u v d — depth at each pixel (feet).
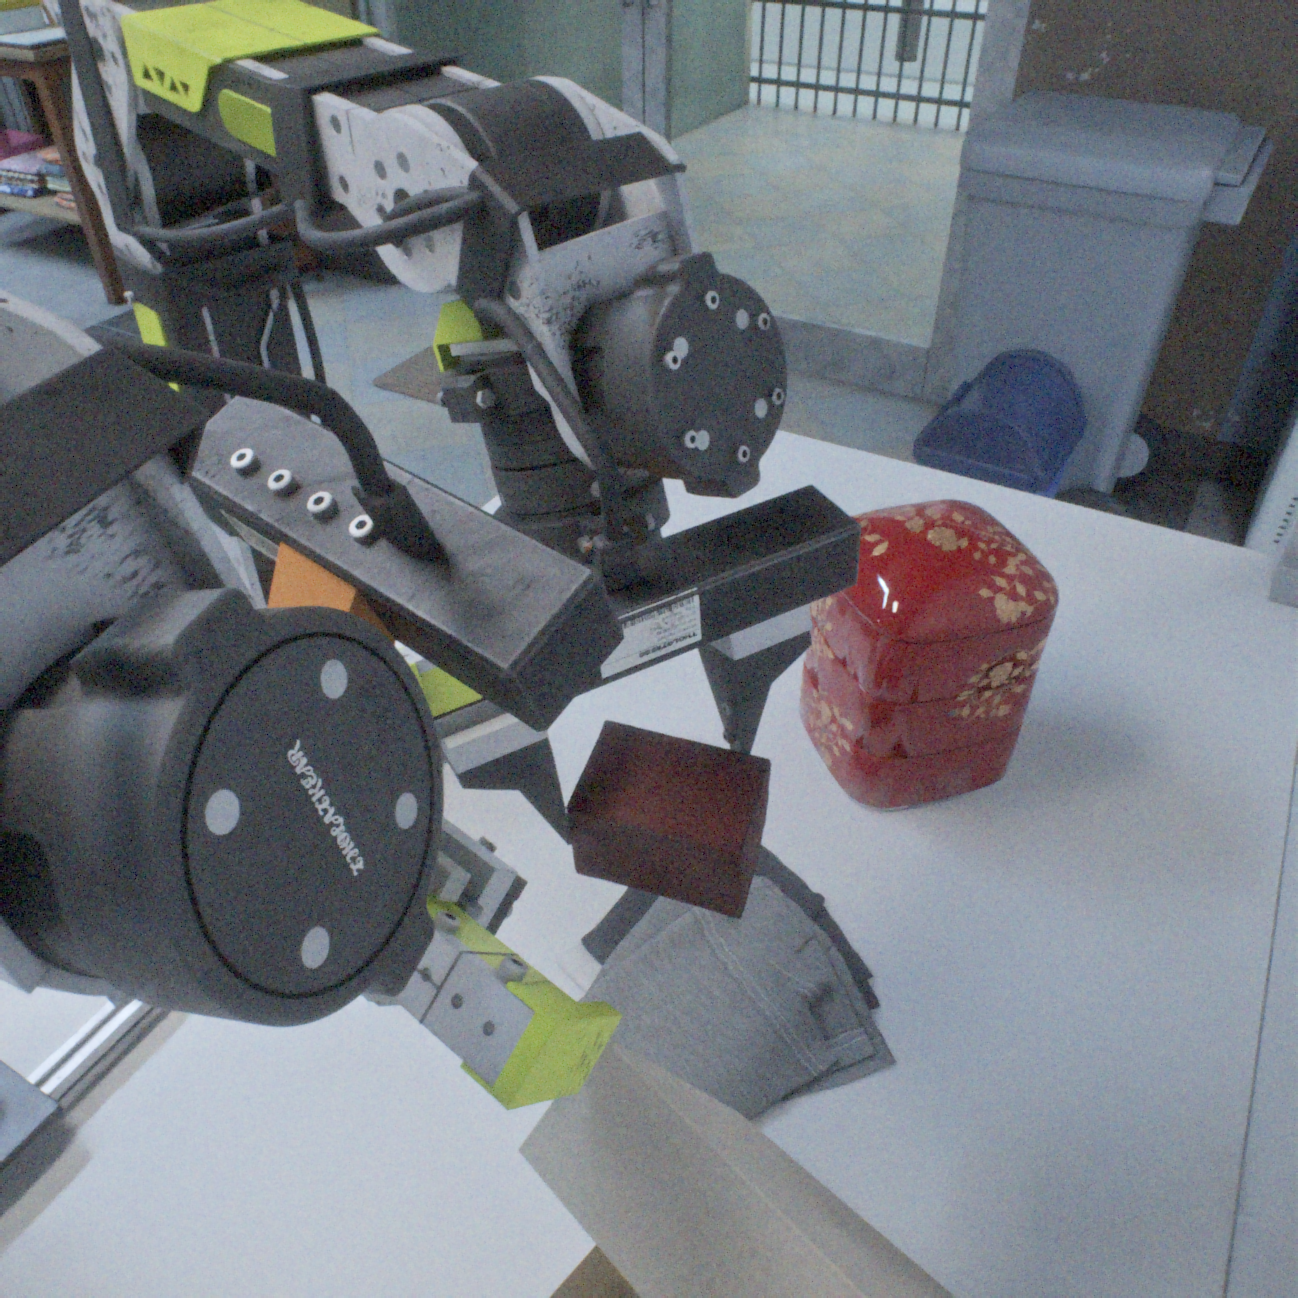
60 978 0.525
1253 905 2.201
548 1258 1.687
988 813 2.405
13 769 0.470
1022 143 6.267
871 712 2.232
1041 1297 1.635
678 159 1.106
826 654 2.353
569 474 1.208
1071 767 2.513
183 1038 1.989
